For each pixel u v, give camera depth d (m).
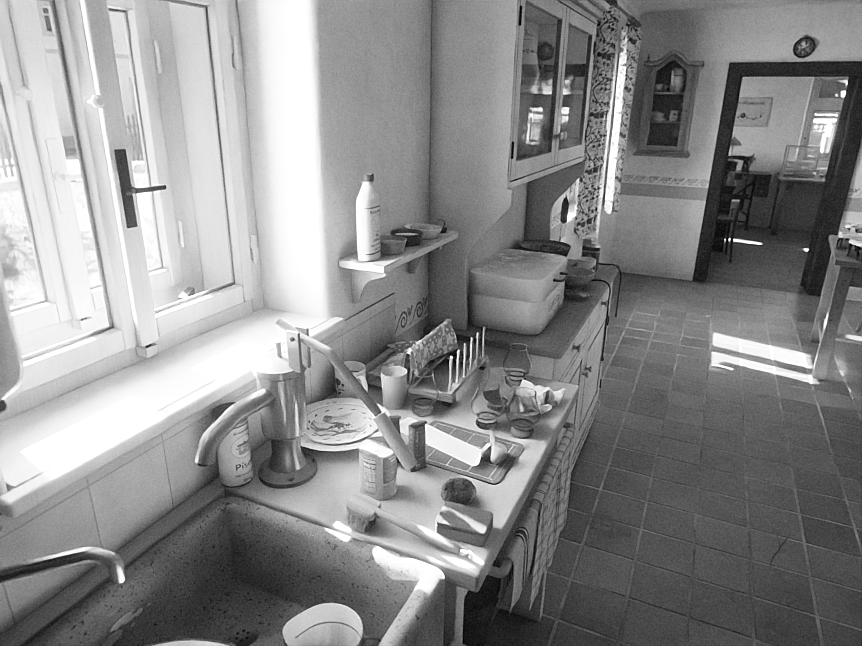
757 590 2.115
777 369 3.892
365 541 1.093
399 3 1.627
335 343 1.589
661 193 5.711
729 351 4.165
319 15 1.328
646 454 2.925
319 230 1.481
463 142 1.876
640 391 3.564
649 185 5.734
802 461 2.888
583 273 2.625
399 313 1.926
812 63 4.900
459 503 1.159
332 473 1.273
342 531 1.111
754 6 4.943
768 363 3.981
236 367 1.266
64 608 0.928
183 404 1.110
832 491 2.666
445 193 1.955
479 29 1.751
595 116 3.749
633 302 5.160
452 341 1.757
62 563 0.714
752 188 8.252
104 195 1.138
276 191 1.498
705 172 5.499
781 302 5.223
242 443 1.193
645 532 2.392
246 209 1.511
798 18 4.872
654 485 2.688
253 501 1.194
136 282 1.217
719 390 3.593
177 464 1.144
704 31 5.169
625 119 4.747
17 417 1.056
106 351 1.197
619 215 5.936
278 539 1.129
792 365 3.956
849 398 3.521
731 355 4.099
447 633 1.084
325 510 1.158
